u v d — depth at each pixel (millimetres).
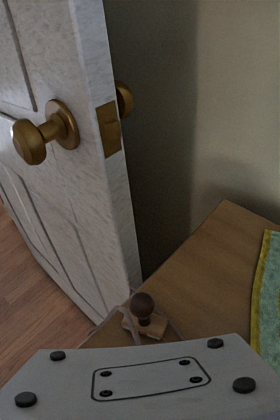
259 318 270
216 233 370
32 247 1132
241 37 275
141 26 363
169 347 93
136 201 691
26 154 251
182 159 490
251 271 320
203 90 369
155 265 830
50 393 64
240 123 360
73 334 1052
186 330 278
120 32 397
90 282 650
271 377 59
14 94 345
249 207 440
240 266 327
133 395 62
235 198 452
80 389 67
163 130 480
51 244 758
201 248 355
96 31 190
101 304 715
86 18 177
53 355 88
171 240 681
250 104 329
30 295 1204
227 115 367
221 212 398
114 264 422
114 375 75
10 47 273
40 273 1291
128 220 350
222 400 54
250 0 239
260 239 353
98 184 303
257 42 265
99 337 283
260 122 335
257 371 64
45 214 596
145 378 71
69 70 215
